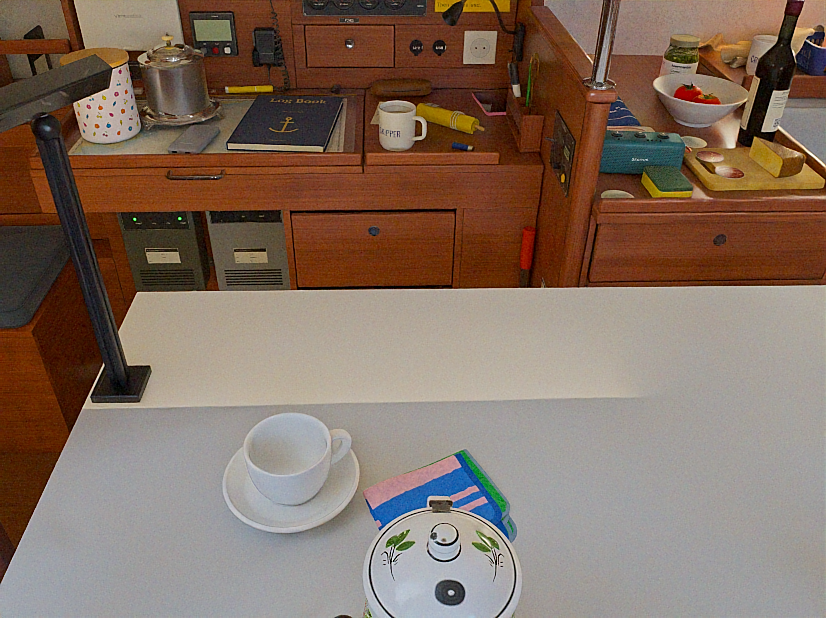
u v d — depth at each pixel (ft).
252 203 5.135
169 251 6.150
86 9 5.632
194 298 3.510
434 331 3.327
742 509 2.523
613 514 2.501
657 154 4.543
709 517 2.494
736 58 6.107
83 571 2.283
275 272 6.304
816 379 3.093
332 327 3.340
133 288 6.672
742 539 2.421
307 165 4.979
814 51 5.892
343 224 5.272
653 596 2.245
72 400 6.310
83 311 6.585
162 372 3.067
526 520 2.476
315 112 5.609
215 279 6.660
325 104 5.753
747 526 2.464
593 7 6.609
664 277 4.565
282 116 5.532
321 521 2.358
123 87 5.074
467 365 3.136
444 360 3.161
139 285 6.338
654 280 4.577
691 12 6.631
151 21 5.713
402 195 5.157
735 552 2.379
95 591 2.227
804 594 2.253
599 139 4.051
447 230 5.345
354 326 3.349
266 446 2.549
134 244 6.094
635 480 2.626
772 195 4.451
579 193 4.254
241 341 3.246
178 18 5.714
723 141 5.131
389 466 2.664
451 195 5.177
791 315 3.472
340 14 5.891
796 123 5.707
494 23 6.004
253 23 5.907
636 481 2.622
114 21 5.697
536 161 5.105
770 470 2.671
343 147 5.250
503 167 5.053
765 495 2.575
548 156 4.973
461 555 1.623
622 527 2.457
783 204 4.243
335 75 6.195
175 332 3.291
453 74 6.241
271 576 2.284
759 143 4.692
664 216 4.245
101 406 2.893
